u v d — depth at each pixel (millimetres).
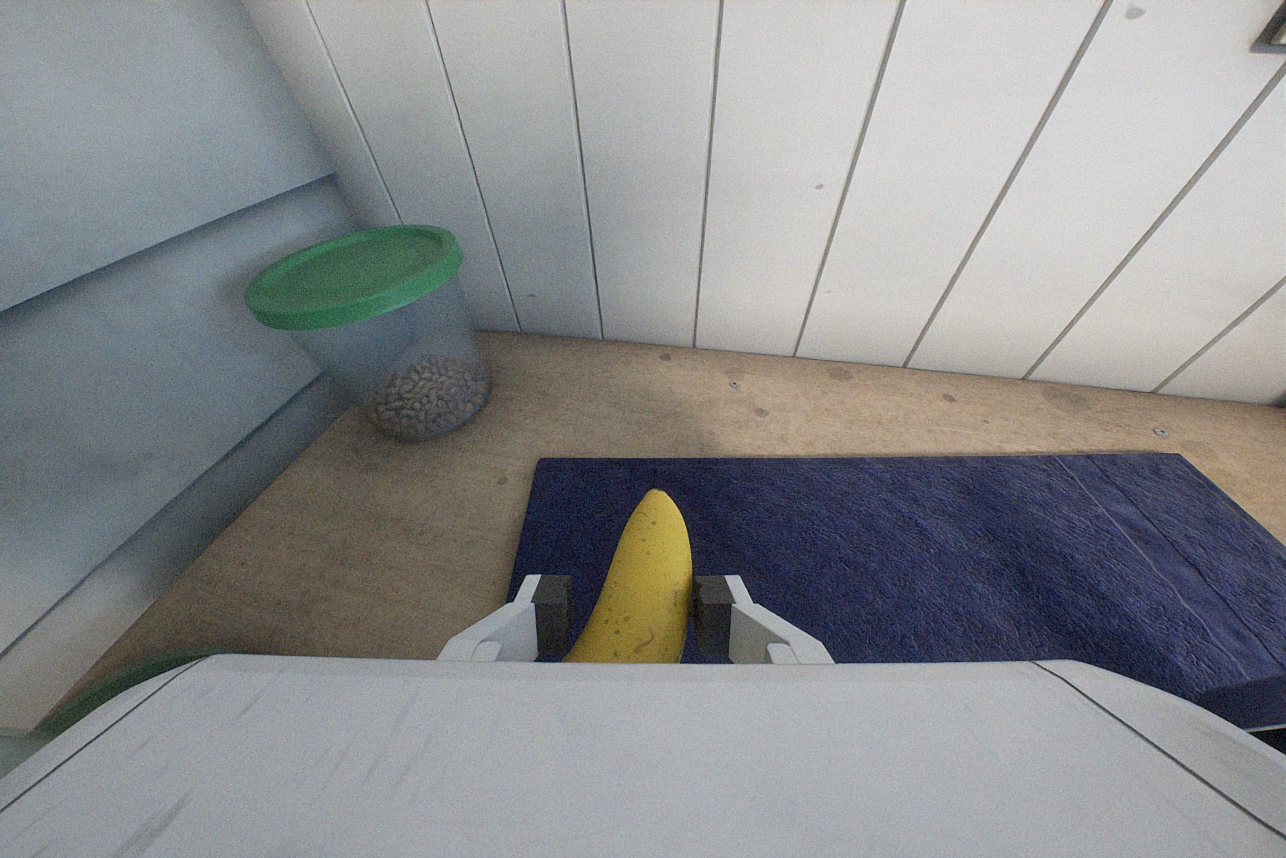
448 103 244
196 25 209
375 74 241
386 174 288
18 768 54
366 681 72
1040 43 167
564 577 123
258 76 241
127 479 209
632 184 254
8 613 171
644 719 64
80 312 187
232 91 229
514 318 360
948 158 205
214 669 74
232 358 252
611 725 63
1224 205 188
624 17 196
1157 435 236
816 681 71
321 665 76
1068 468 220
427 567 209
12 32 152
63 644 195
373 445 276
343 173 295
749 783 54
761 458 240
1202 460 221
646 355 327
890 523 204
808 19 181
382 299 192
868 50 183
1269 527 191
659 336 335
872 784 54
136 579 221
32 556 178
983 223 223
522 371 324
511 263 318
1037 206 209
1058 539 192
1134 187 193
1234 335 227
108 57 180
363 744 60
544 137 246
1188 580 173
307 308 184
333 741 60
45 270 169
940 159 206
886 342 289
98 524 199
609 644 108
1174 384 257
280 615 195
